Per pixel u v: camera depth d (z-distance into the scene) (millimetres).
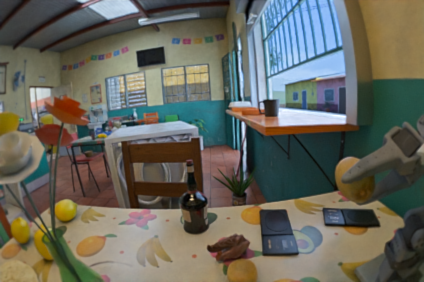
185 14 2942
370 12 305
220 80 4068
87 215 424
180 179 1195
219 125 4302
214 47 3895
